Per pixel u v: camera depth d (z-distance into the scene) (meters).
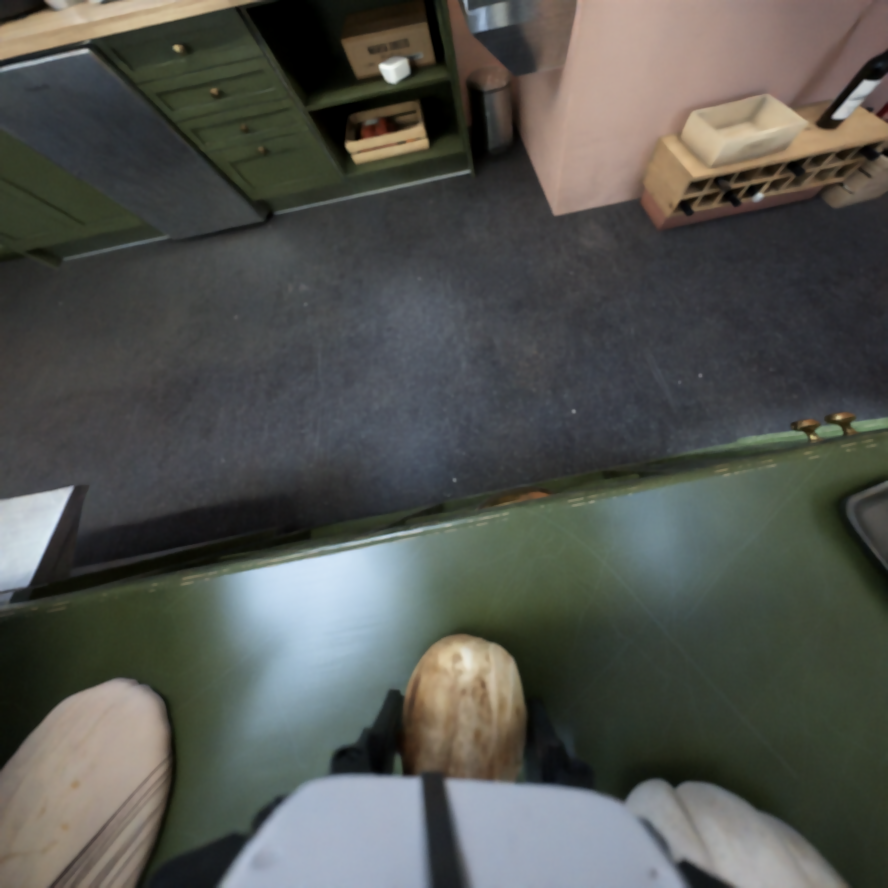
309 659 0.159
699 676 0.141
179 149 1.310
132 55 1.068
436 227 1.578
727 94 1.128
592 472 0.789
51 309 1.608
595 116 1.112
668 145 1.193
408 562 0.175
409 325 1.303
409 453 1.048
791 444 0.471
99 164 1.306
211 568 0.187
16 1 1.048
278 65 1.170
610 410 1.042
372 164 1.637
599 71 0.983
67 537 0.477
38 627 0.180
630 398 1.054
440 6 1.107
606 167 1.320
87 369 1.386
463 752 0.110
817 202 1.375
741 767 0.128
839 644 0.141
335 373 1.231
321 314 1.386
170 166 1.364
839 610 0.146
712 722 0.134
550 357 1.160
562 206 1.477
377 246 1.559
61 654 0.172
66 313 1.580
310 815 0.070
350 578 0.174
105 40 1.020
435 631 0.159
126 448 1.176
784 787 0.124
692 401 1.026
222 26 1.045
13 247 1.611
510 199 1.618
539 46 0.941
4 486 1.158
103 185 1.383
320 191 1.713
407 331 1.290
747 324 1.135
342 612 0.167
